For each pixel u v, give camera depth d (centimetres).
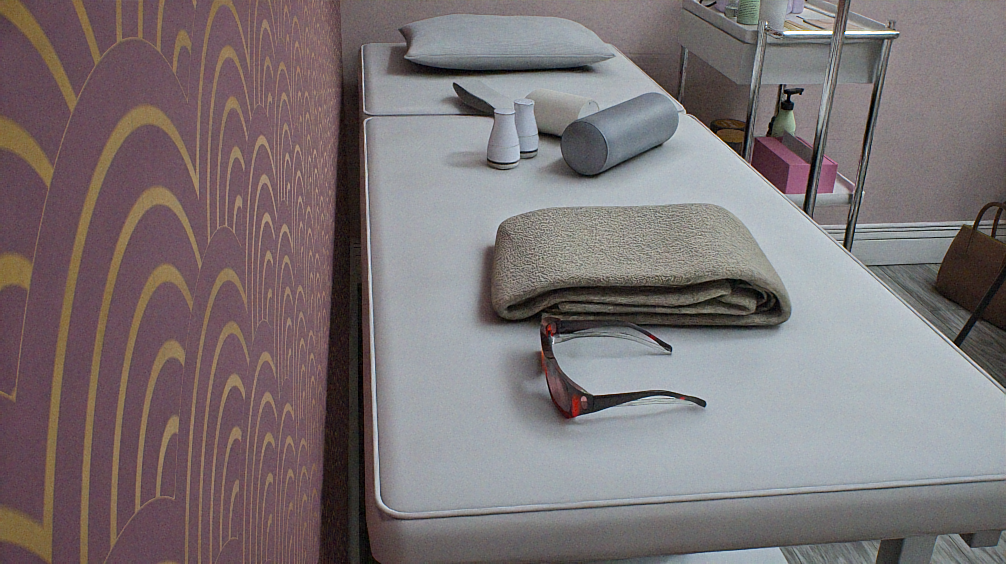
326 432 101.3
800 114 272.3
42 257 15.1
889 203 288.3
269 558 44.8
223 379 32.9
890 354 103.3
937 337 108.3
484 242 126.7
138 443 20.8
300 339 69.1
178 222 26.1
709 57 224.9
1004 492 85.4
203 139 30.5
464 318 108.1
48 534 14.9
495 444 86.7
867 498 83.8
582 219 120.3
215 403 31.1
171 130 25.5
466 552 80.2
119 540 19.0
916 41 267.5
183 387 26.0
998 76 275.2
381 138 168.9
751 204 143.6
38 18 15.3
